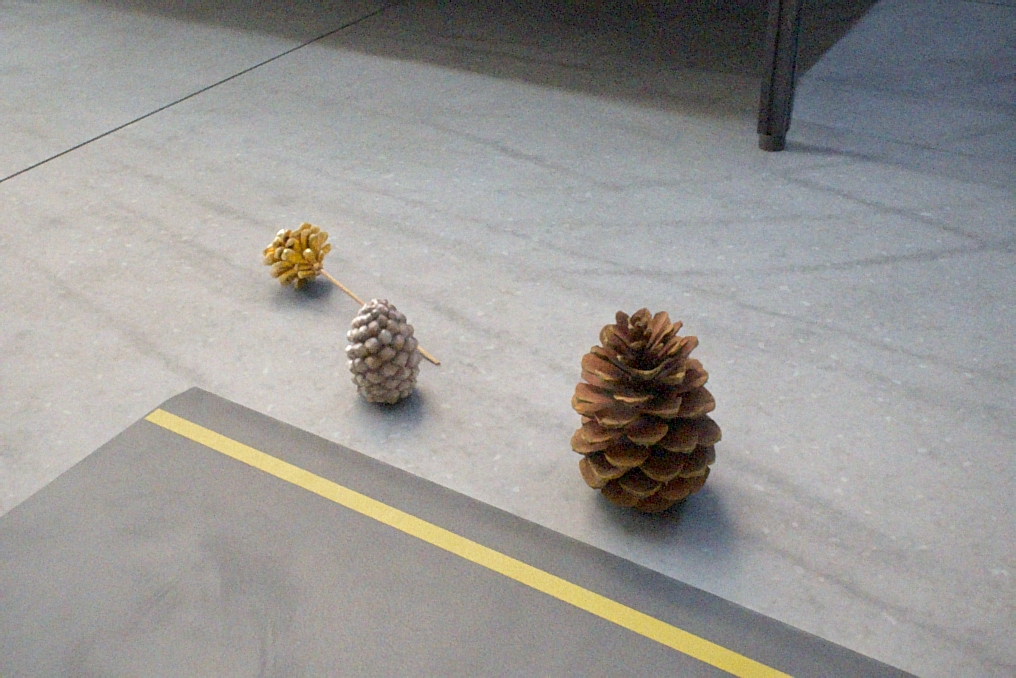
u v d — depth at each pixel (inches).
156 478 33.33
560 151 53.51
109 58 67.78
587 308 41.18
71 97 62.19
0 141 57.03
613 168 51.64
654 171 51.20
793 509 31.56
